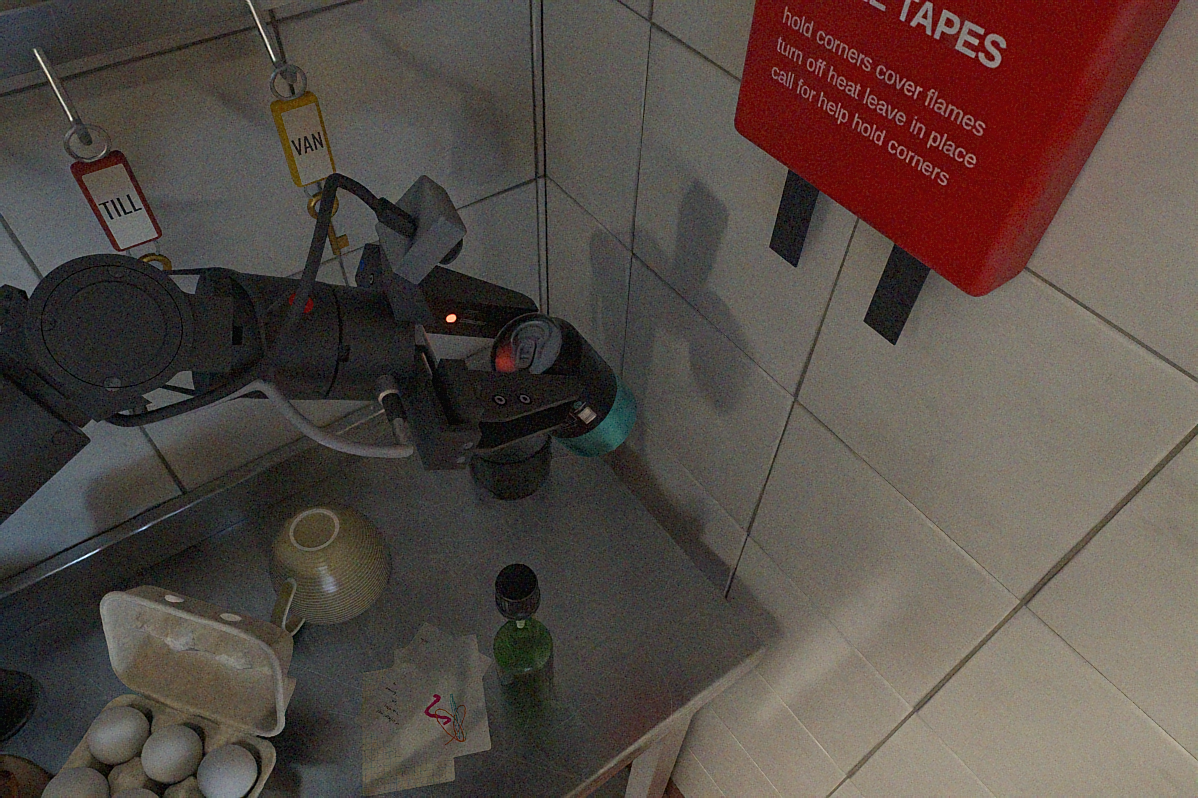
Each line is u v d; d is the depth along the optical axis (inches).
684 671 28.87
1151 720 18.49
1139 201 13.60
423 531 32.11
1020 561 19.50
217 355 13.51
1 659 28.44
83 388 12.39
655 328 29.02
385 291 15.79
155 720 25.68
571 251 31.75
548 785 26.36
